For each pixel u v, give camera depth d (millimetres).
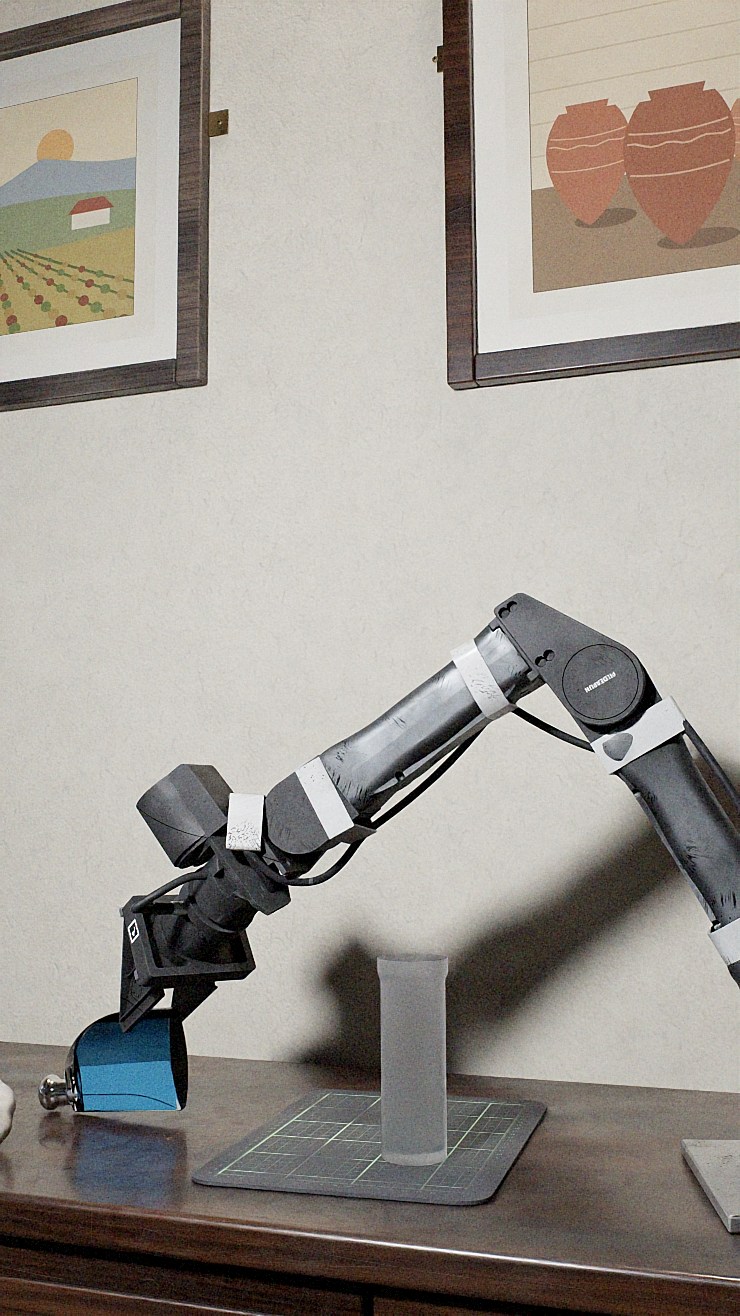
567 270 1330
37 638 1521
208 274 1488
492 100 1377
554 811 1291
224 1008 1393
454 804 1327
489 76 1381
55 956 1472
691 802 912
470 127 1370
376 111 1434
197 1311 849
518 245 1351
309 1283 828
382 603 1375
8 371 1561
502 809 1309
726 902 899
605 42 1339
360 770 976
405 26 1431
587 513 1308
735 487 1260
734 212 1276
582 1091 1196
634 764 923
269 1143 1011
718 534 1261
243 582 1435
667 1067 1230
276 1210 856
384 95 1432
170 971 1031
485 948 1301
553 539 1318
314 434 1422
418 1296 803
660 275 1296
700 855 907
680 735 925
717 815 909
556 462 1324
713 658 1251
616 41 1335
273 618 1418
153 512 1483
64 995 1463
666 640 1269
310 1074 1278
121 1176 935
